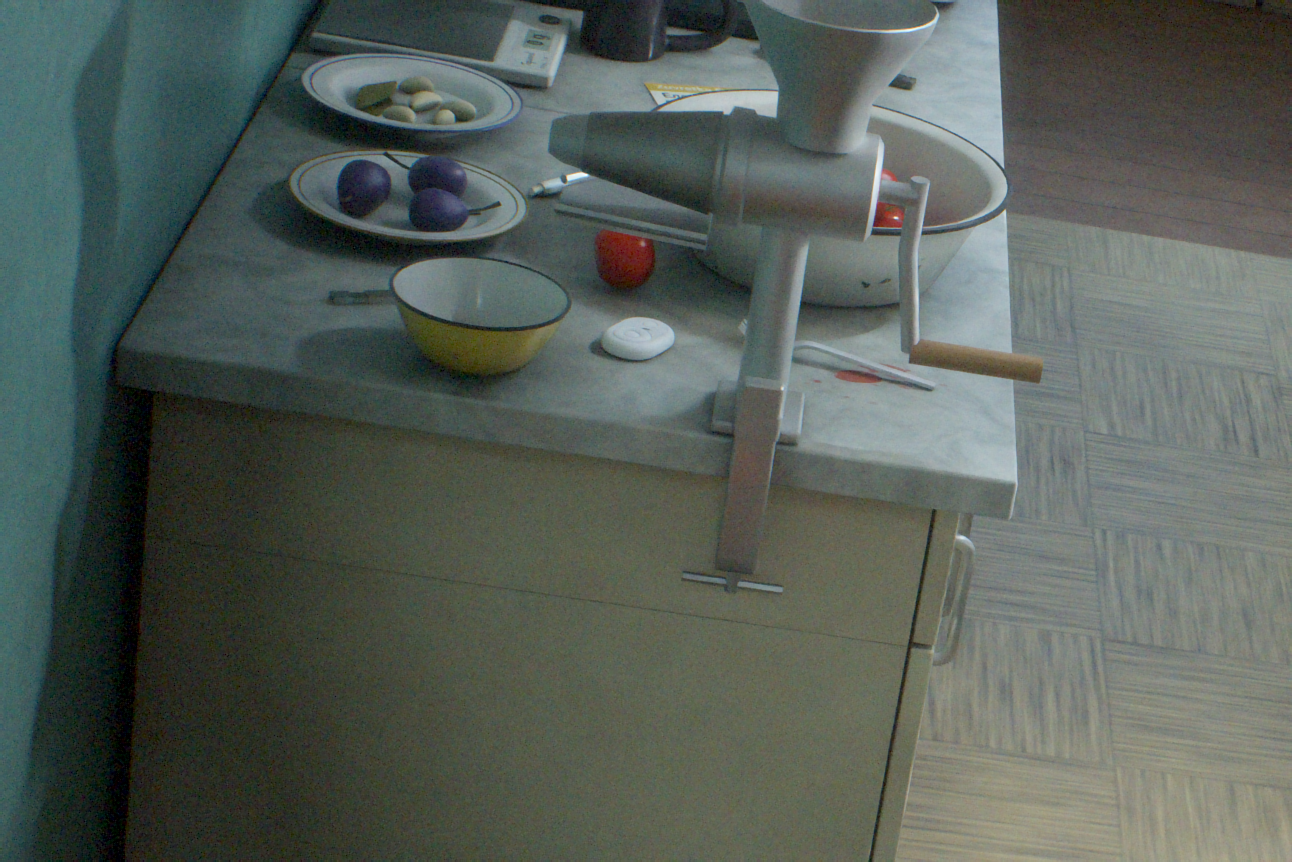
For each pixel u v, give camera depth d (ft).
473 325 6.852
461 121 8.344
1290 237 17.141
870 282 7.719
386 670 7.493
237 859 7.697
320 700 7.517
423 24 8.823
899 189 6.898
